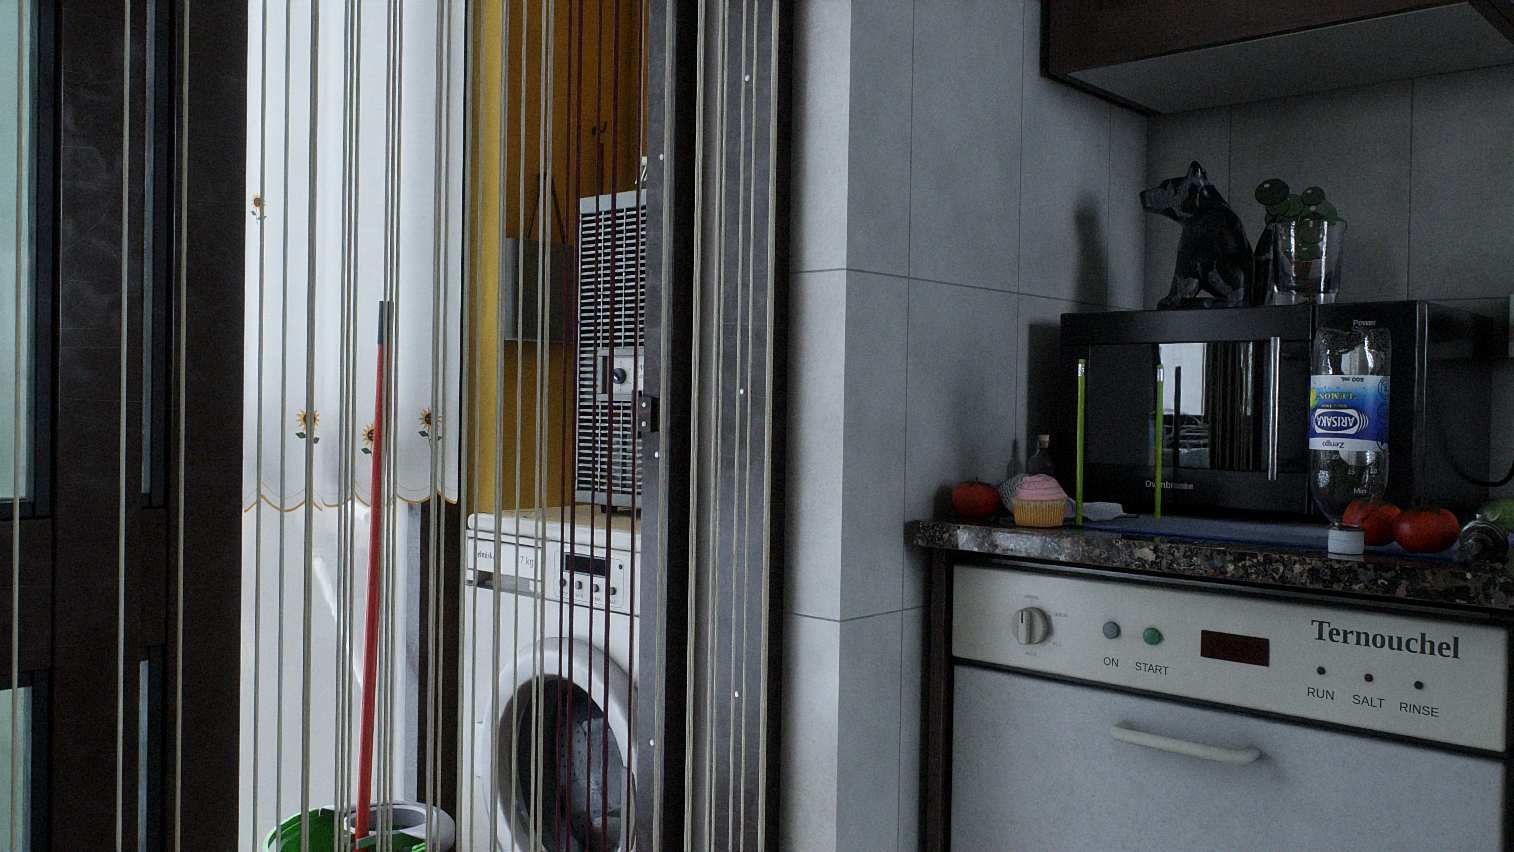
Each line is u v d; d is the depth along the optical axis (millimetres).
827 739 1457
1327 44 1566
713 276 1573
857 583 1468
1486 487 1622
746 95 1503
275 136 2241
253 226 2233
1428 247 1712
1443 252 1699
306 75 2227
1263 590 1332
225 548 1055
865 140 1461
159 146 1013
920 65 1537
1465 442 1543
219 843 1057
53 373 926
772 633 1489
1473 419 1568
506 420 2569
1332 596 1285
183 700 1032
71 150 927
